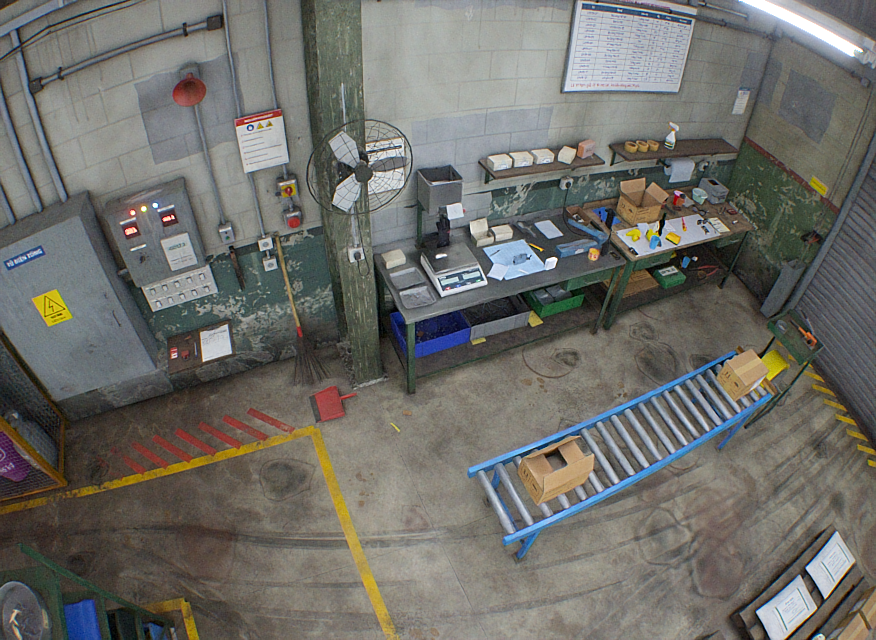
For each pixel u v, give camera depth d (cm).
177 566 257.2
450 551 282.3
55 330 234.1
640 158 339.5
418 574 271.2
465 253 325.6
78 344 249.6
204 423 332.7
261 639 233.4
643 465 258.6
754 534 282.0
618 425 276.2
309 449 325.8
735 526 287.9
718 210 411.0
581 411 355.5
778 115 354.2
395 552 280.3
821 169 330.3
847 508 286.0
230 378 361.9
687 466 323.1
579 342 401.3
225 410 341.9
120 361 274.8
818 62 286.2
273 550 274.3
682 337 409.8
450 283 313.1
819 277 363.1
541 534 290.9
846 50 79.5
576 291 399.9
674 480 315.7
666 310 432.0
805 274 383.0
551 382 372.9
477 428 343.8
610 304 404.7
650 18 272.8
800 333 306.3
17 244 186.8
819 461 319.1
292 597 254.7
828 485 302.8
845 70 261.6
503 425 346.0
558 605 258.2
